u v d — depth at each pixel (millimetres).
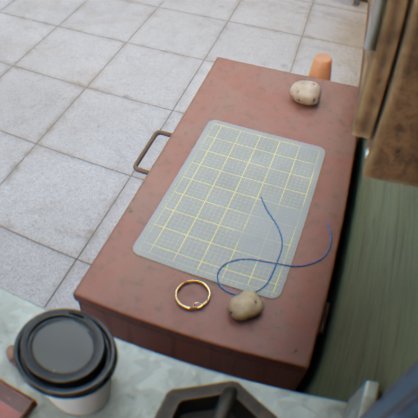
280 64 2408
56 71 2325
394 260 497
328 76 1630
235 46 2541
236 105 1350
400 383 207
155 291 859
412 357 304
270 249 942
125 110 2099
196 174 1127
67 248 1485
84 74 2312
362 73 474
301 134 1248
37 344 339
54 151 1871
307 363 716
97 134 1965
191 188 1090
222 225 999
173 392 325
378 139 410
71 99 2151
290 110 1331
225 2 2946
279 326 788
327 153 1186
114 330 874
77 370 321
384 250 573
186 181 1108
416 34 357
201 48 2521
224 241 962
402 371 311
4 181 1719
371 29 379
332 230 980
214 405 332
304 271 893
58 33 2617
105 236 1537
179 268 904
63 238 1519
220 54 2477
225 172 1133
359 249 788
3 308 463
